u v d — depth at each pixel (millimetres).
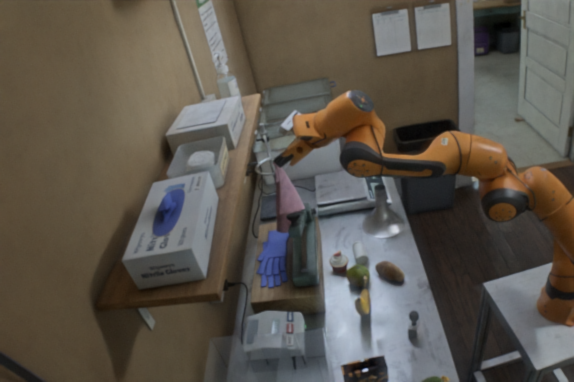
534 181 975
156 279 669
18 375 463
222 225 786
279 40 2509
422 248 2624
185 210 727
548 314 1228
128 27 961
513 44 5127
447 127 2725
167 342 916
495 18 5407
